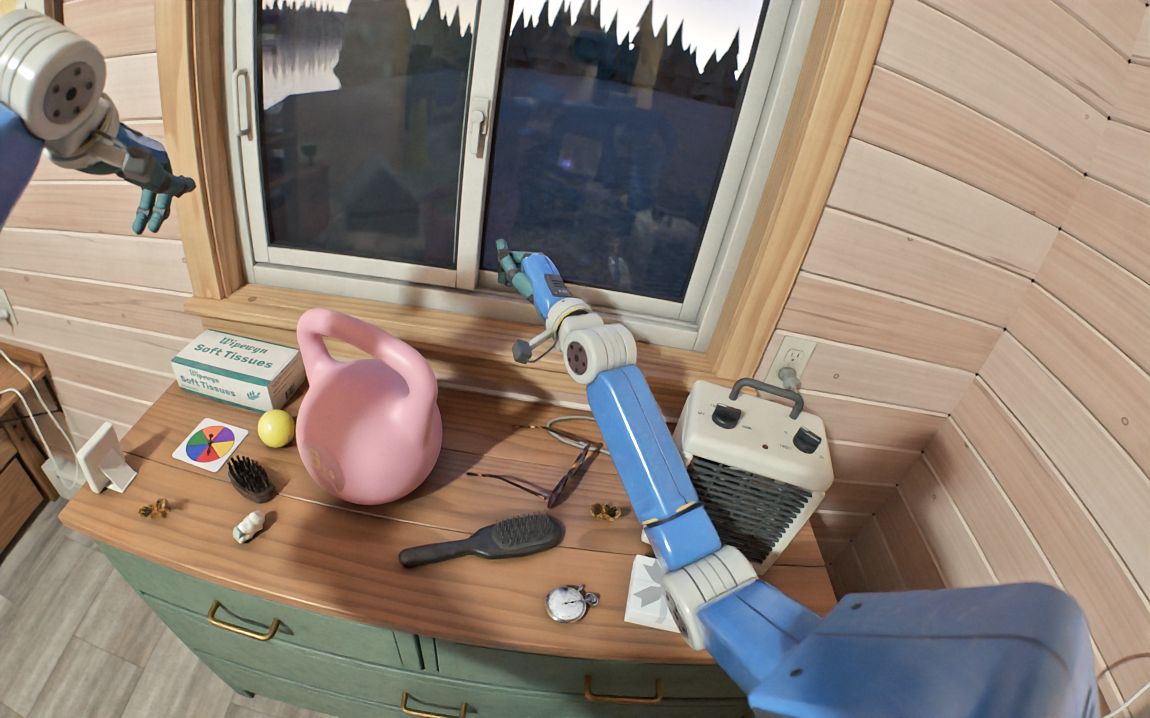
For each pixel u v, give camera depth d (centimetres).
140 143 30.2
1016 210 67.5
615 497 78.5
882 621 21.5
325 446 58.4
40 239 76.0
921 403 94.1
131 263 80.4
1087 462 58.5
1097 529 53.9
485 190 83.3
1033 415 72.2
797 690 19.8
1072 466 61.5
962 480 88.3
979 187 66.5
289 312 84.5
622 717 79.6
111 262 80.1
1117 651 43.5
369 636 62.0
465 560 64.6
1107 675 43.7
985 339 83.7
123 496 58.0
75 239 76.6
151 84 60.1
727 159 78.2
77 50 17.6
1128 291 53.1
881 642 19.8
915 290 78.8
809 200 69.6
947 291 78.3
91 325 89.9
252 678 87.0
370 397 60.6
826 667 20.4
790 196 69.5
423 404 58.3
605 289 94.3
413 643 62.3
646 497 54.7
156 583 62.0
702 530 51.9
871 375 90.3
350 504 68.1
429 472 68.9
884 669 17.8
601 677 66.1
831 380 91.5
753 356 87.1
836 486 110.0
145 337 91.5
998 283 76.2
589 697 62.9
